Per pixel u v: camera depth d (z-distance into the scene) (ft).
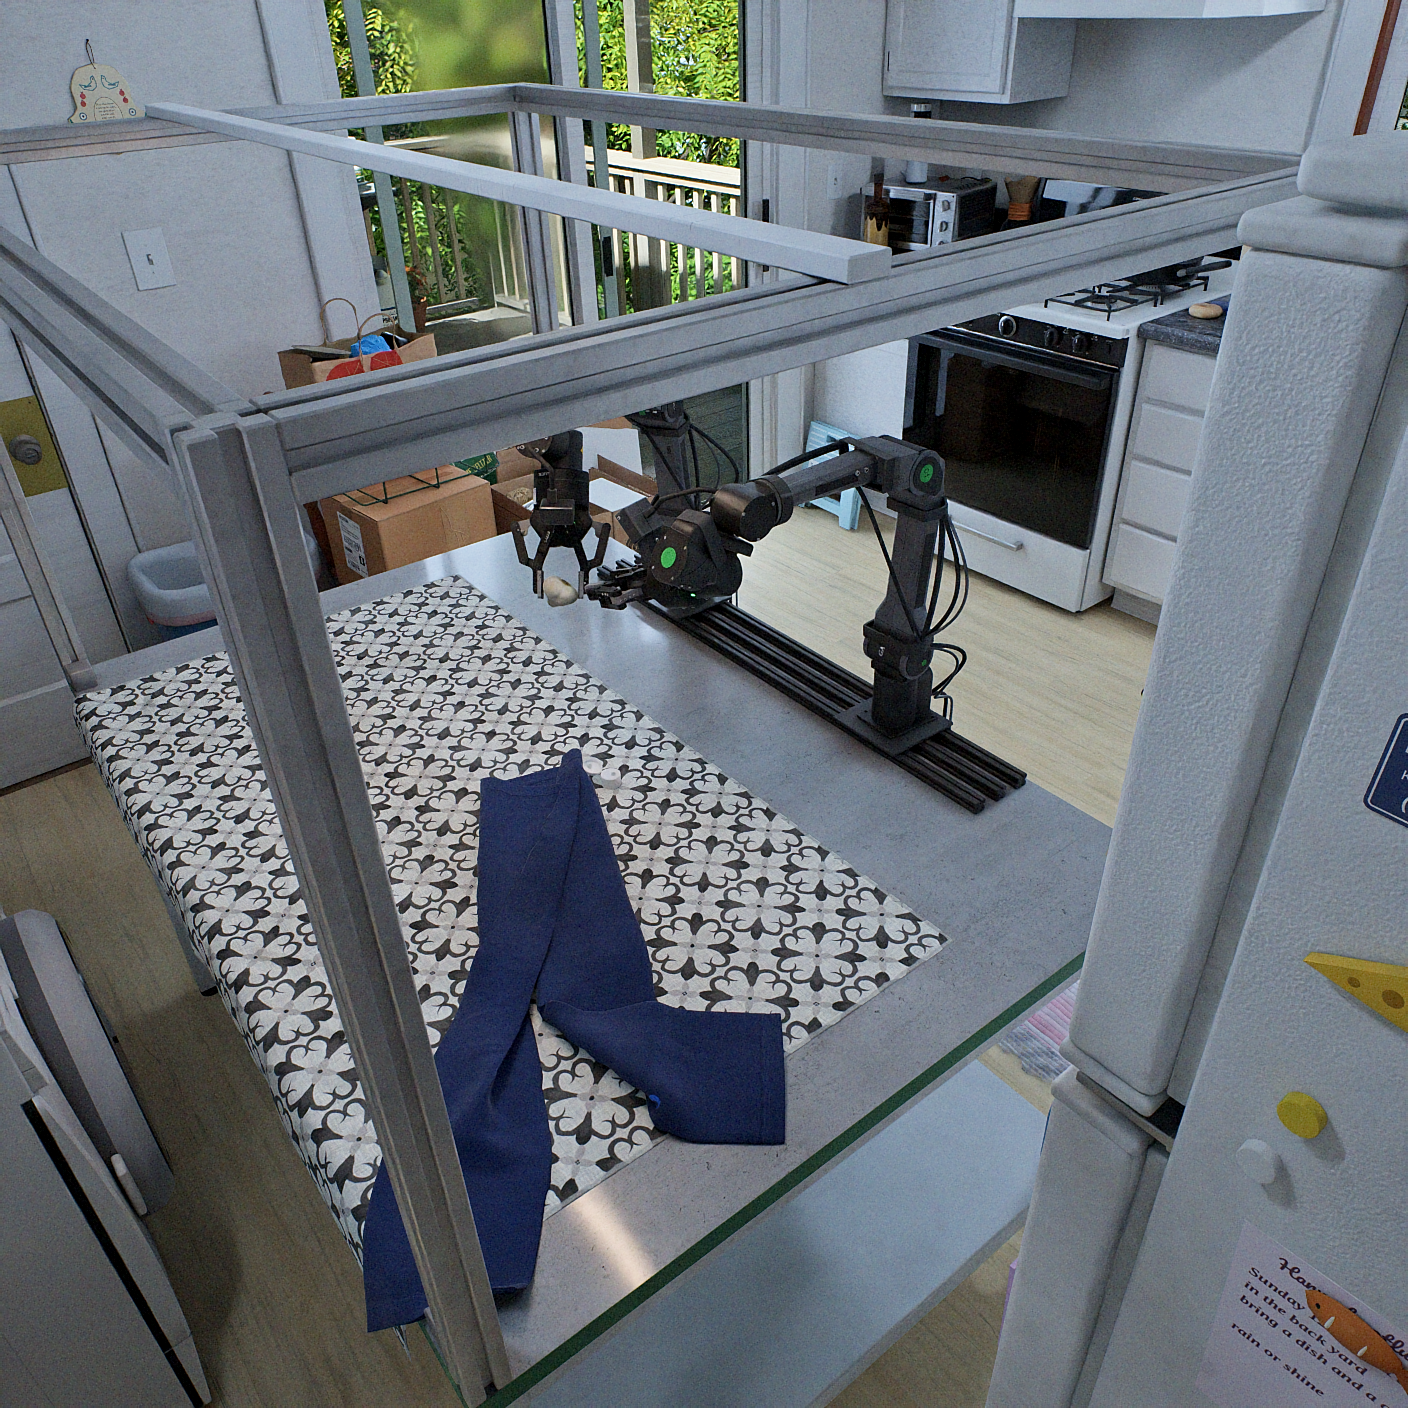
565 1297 3.222
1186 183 3.494
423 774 5.360
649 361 1.913
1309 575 1.551
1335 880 1.678
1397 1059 1.709
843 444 4.614
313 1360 5.549
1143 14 9.507
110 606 9.514
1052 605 11.784
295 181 9.014
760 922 4.460
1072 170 3.784
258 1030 4.075
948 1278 5.039
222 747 5.603
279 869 4.805
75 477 8.874
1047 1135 2.466
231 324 9.191
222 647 6.458
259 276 9.173
